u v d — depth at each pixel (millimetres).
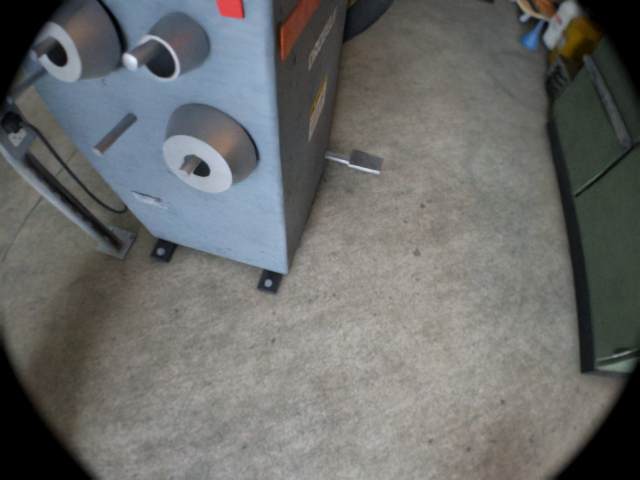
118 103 416
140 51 240
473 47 1701
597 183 926
